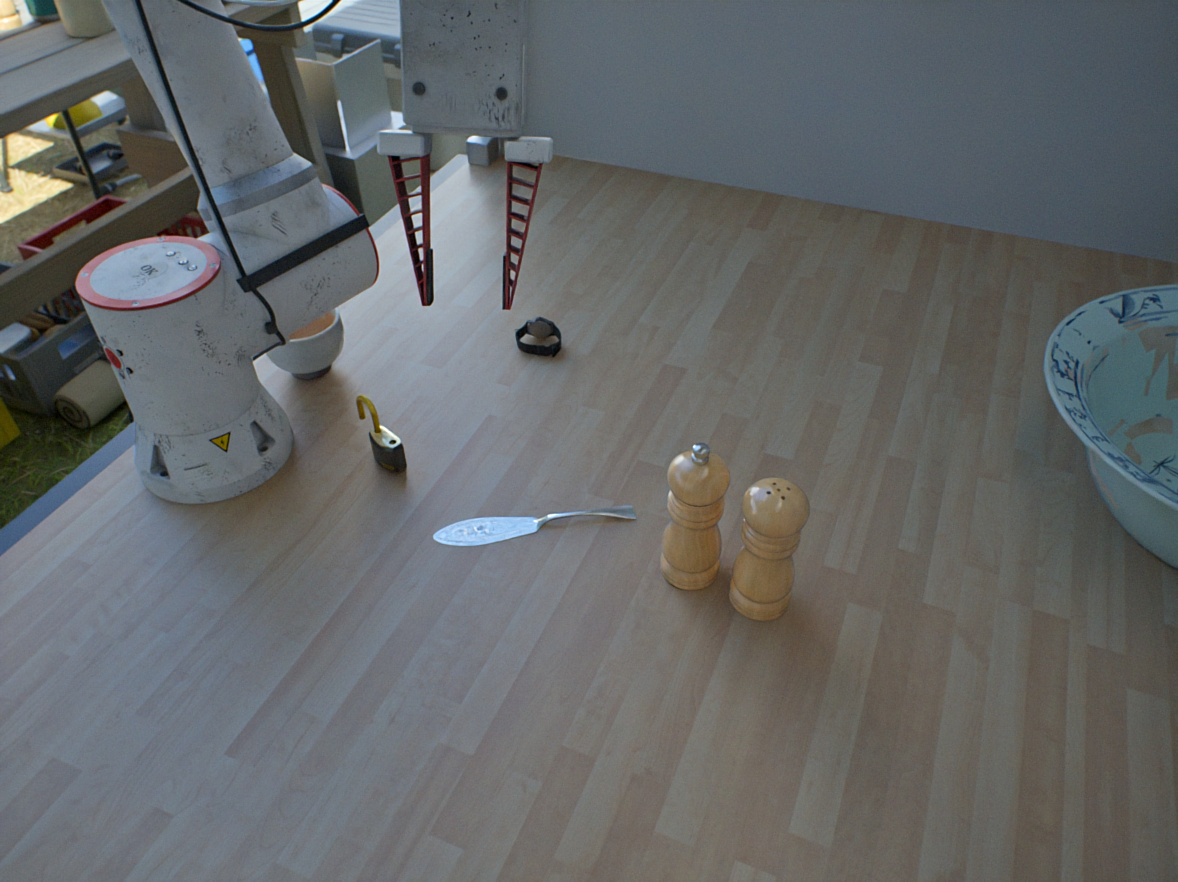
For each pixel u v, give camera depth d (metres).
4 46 1.750
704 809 0.650
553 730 0.697
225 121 0.816
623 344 1.068
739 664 0.739
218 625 0.773
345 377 1.026
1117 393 0.902
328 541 0.842
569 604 0.786
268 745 0.690
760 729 0.696
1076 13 1.064
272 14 2.002
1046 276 1.167
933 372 1.022
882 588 0.796
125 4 0.771
